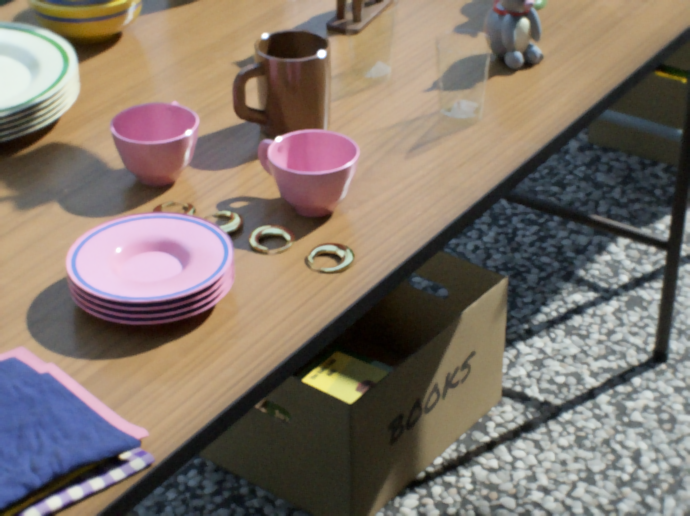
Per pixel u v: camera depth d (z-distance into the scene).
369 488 2.146
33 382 1.223
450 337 2.196
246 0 1.933
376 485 2.161
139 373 1.257
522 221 2.891
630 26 1.855
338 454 2.086
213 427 1.205
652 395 2.427
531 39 1.824
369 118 1.649
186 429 1.193
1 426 1.171
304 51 1.627
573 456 2.299
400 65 1.764
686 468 2.274
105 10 1.765
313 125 1.599
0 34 1.730
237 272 1.387
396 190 1.514
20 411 1.187
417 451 2.232
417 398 2.174
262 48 1.604
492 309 2.279
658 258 2.775
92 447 1.132
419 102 1.681
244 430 2.200
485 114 1.655
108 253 1.344
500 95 1.695
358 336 2.562
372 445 2.109
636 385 2.449
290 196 1.446
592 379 2.464
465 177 1.536
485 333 2.288
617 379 2.463
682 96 2.985
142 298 1.278
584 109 1.664
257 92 1.602
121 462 1.151
